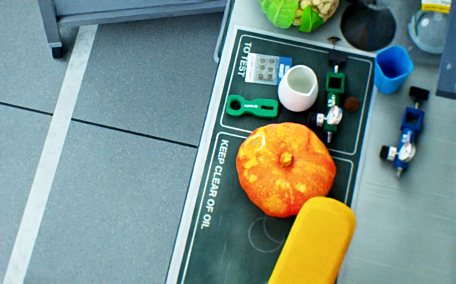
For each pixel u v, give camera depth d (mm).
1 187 3324
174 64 3453
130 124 3384
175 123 3380
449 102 2408
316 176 2258
